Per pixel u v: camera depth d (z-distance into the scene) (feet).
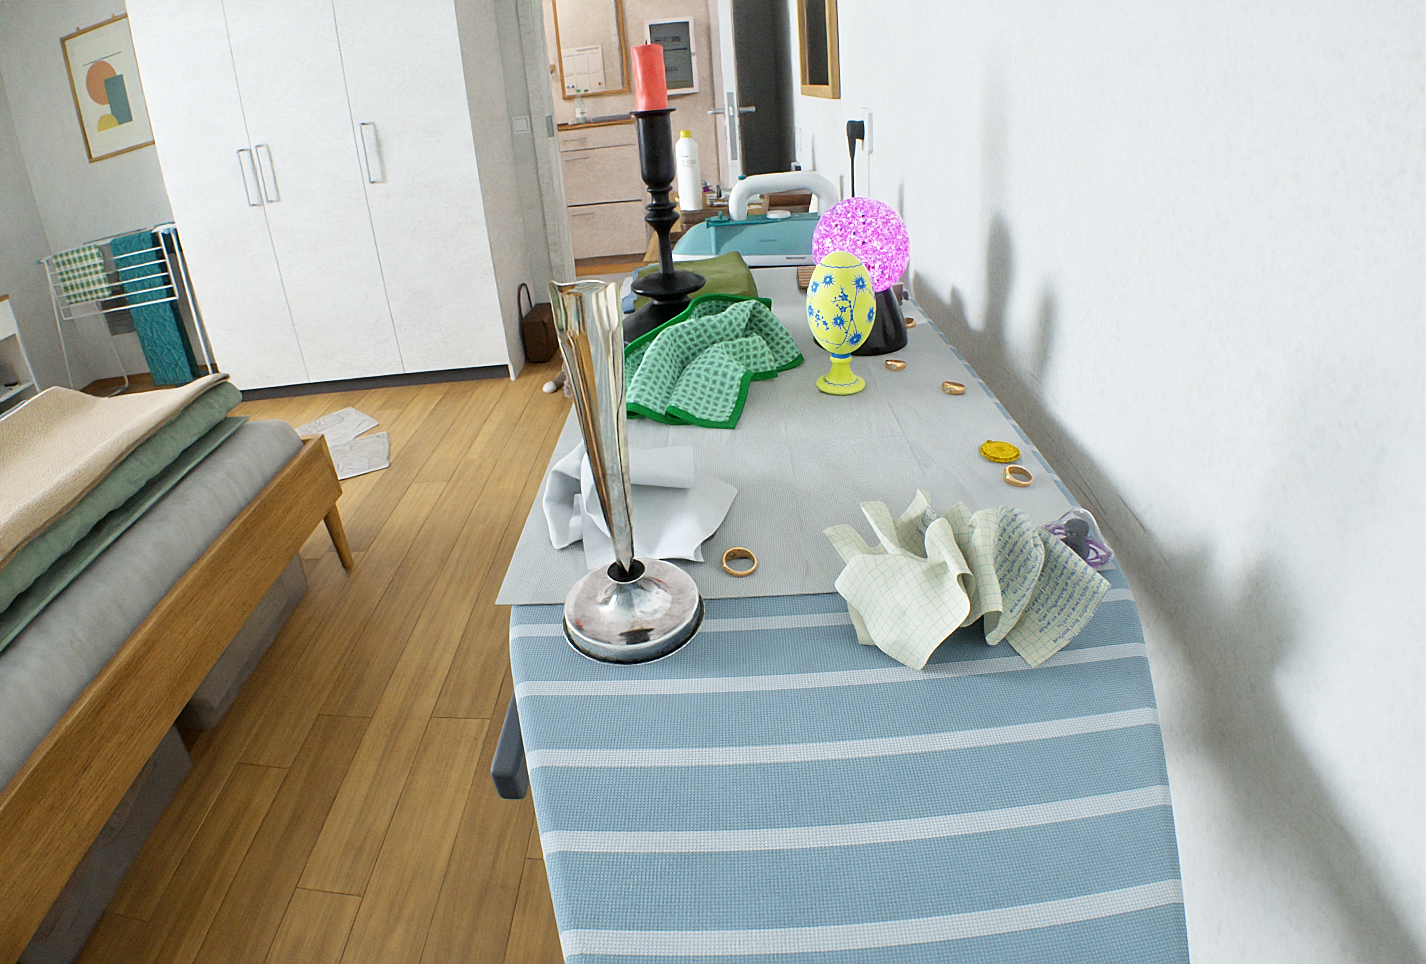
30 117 10.066
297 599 6.173
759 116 10.269
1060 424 1.945
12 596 3.228
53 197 10.803
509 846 3.940
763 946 0.773
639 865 0.887
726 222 3.588
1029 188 1.997
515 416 9.312
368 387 10.696
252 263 9.572
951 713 1.065
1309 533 0.962
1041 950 0.716
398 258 9.539
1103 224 1.586
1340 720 0.870
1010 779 0.941
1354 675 0.848
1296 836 0.937
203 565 4.412
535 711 1.144
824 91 5.221
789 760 1.023
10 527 3.293
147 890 3.543
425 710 4.943
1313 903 0.870
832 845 0.889
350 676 5.273
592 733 1.097
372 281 9.699
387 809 4.180
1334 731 0.880
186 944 3.260
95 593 3.672
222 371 10.404
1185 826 1.276
